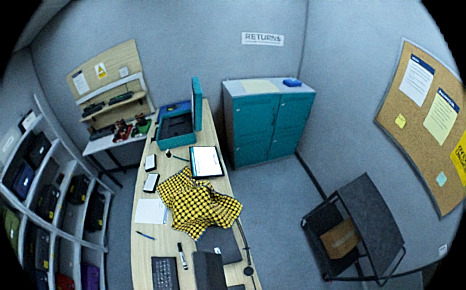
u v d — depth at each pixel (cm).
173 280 39.3
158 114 128.4
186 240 54.5
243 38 112.1
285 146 180.0
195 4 78.0
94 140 120.0
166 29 88.5
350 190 75.8
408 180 44.3
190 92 142.8
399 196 51.4
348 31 63.8
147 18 74.2
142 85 117.0
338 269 75.3
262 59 133.0
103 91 102.4
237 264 47.0
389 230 46.1
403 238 36.9
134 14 66.1
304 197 157.7
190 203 54.9
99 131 124.0
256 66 138.1
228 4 83.8
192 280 41.4
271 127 147.9
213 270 21.6
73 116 103.2
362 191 73.2
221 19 94.3
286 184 173.1
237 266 46.4
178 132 98.8
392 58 38.7
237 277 42.8
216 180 77.8
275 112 133.9
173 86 132.1
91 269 62.4
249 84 132.4
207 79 137.2
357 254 79.2
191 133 91.9
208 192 62.9
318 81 125.8
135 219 59.4
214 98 155.9
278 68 144.3
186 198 56.5
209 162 82.0
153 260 45.0
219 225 54.6
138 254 46.6
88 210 108.1
